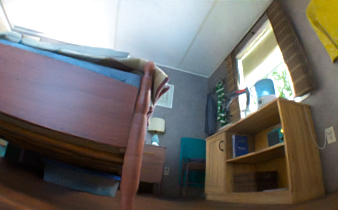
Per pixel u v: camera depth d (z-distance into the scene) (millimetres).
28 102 558
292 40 1551
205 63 3313
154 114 2856
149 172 2001
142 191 2187
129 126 666
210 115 2822
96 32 2795
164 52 3134
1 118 566
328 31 1123
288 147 1009
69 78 672
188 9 2372
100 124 630
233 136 1699
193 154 2602
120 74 811
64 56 772
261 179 1243
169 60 3308
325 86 1188
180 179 2419
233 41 2803
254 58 2303
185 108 3101
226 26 2566
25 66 618
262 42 2202
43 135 665
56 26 2677
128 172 561
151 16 2503
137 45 3022
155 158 2117
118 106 691
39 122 543
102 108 663
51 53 745
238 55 2659
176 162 2564
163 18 2525
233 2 2218
